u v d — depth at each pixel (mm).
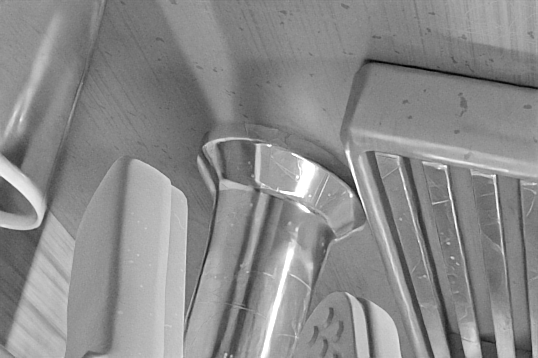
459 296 553
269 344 535
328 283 713
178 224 146
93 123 626
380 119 442
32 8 530
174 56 520
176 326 133
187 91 547
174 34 502
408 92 443
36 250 786
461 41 424
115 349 124
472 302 557
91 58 554
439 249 585
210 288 547
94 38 534
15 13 541
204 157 580
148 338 128
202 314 543
